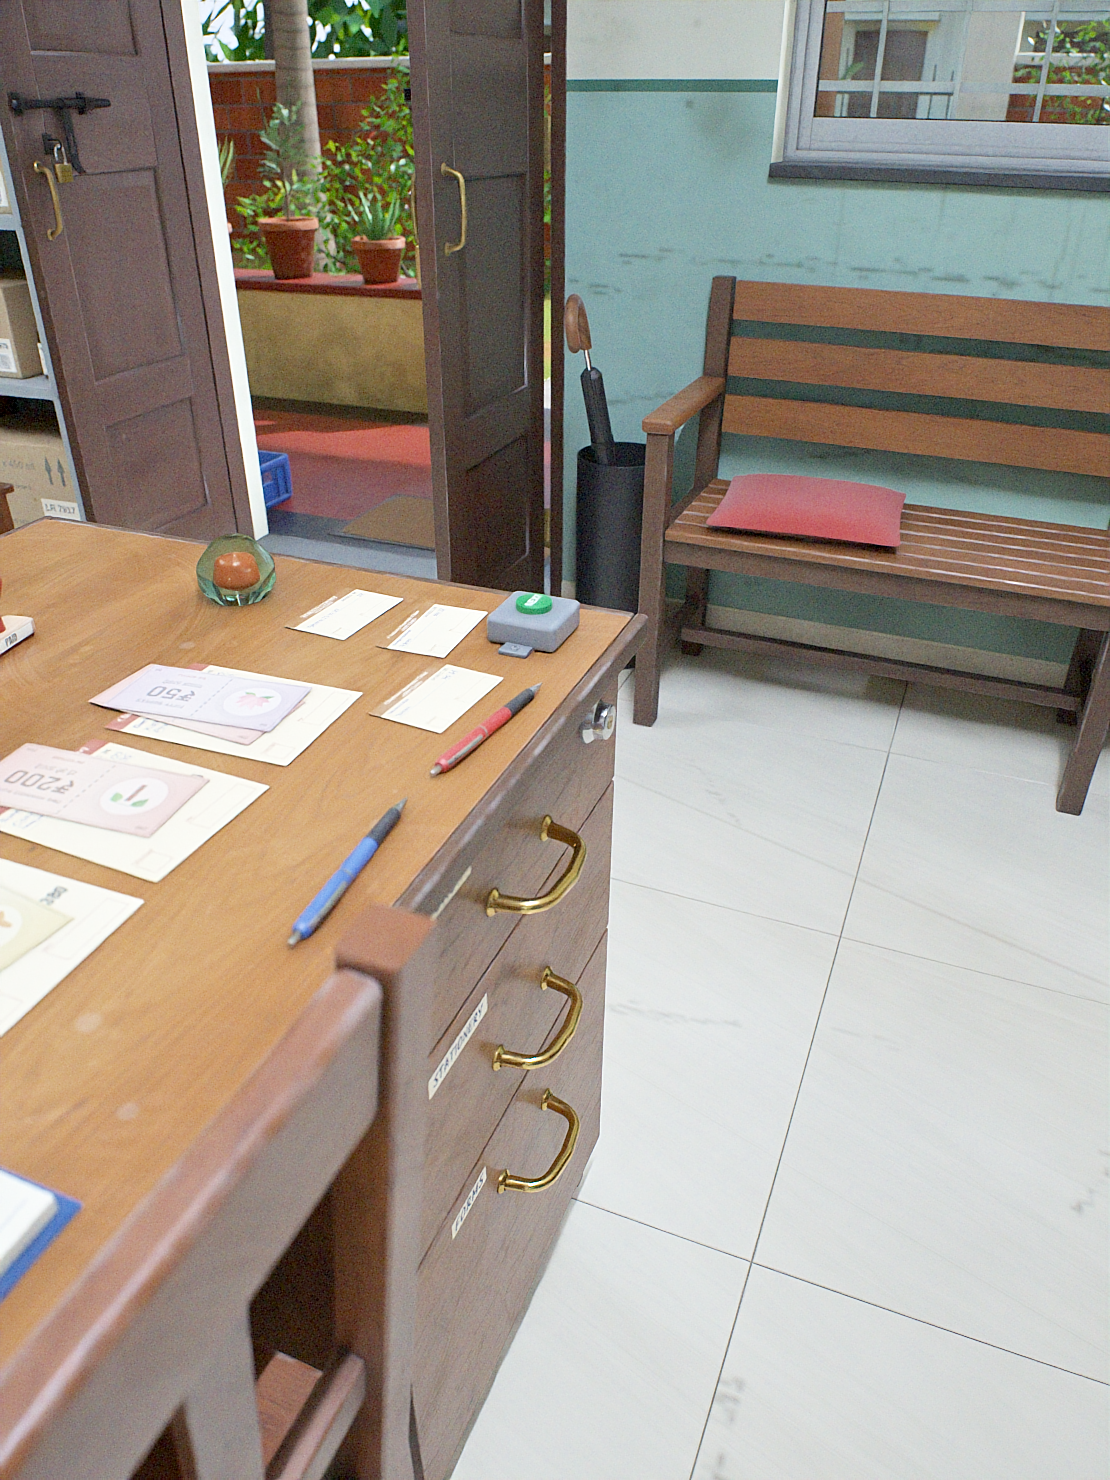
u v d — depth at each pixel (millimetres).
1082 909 1728
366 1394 543
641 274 2212
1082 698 2026
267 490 3386
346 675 802
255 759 700
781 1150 1330
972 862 1837
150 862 602
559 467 2498
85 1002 509
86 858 605
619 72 2038
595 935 1030
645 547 2031
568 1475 1004
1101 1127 1354
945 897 1756
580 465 2267
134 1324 264
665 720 2257
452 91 1780
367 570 982
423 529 3244
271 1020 500
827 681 2412
